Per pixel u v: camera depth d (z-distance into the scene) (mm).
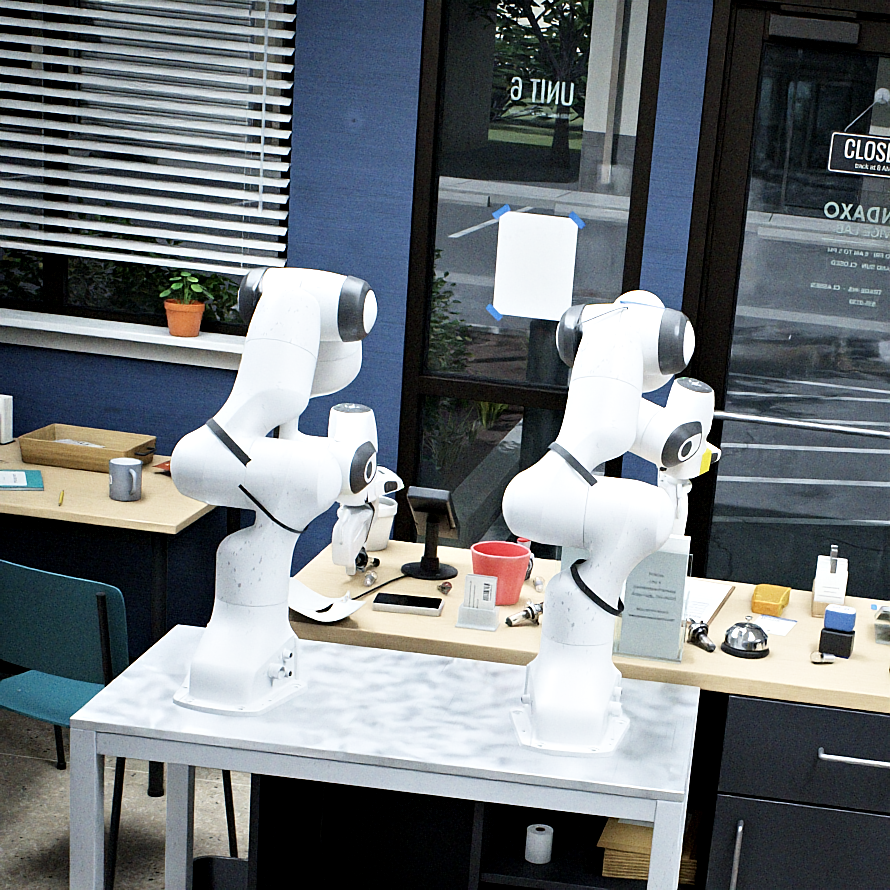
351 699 2761
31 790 4562
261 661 2679
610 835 3255
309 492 2640
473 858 3162
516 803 2564
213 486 2646
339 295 2793
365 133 4803
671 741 2730
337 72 4763
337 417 3175
